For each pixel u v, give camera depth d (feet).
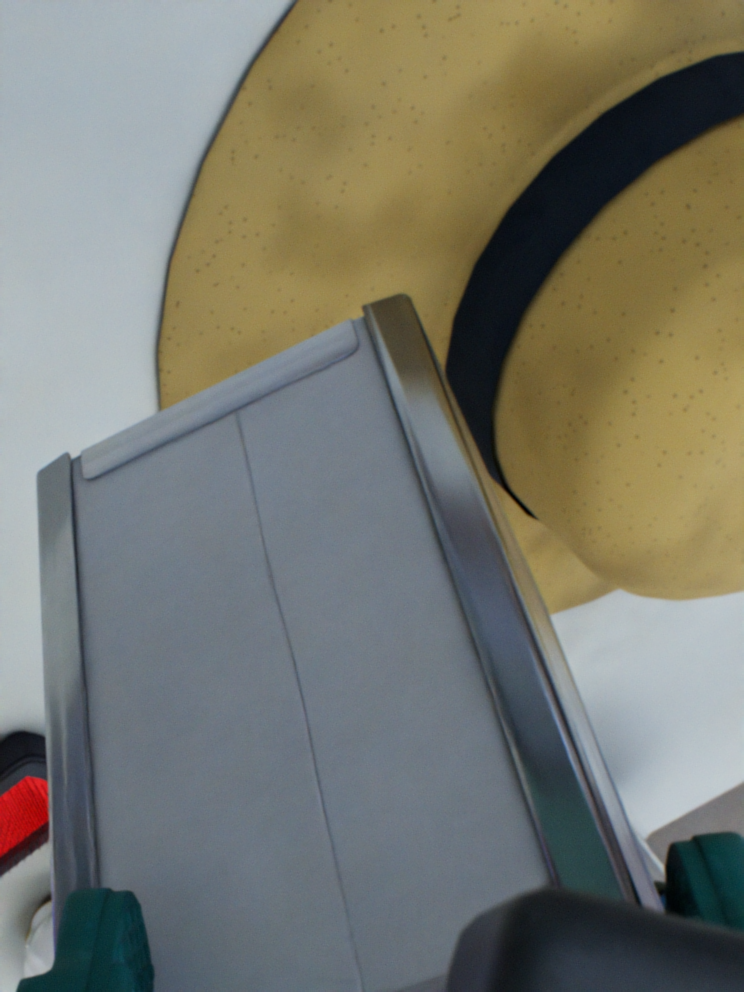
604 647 2.484
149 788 0.960
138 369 1.675
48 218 1.489
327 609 0.981
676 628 2.530
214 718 0.971
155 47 1.397
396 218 1.599
